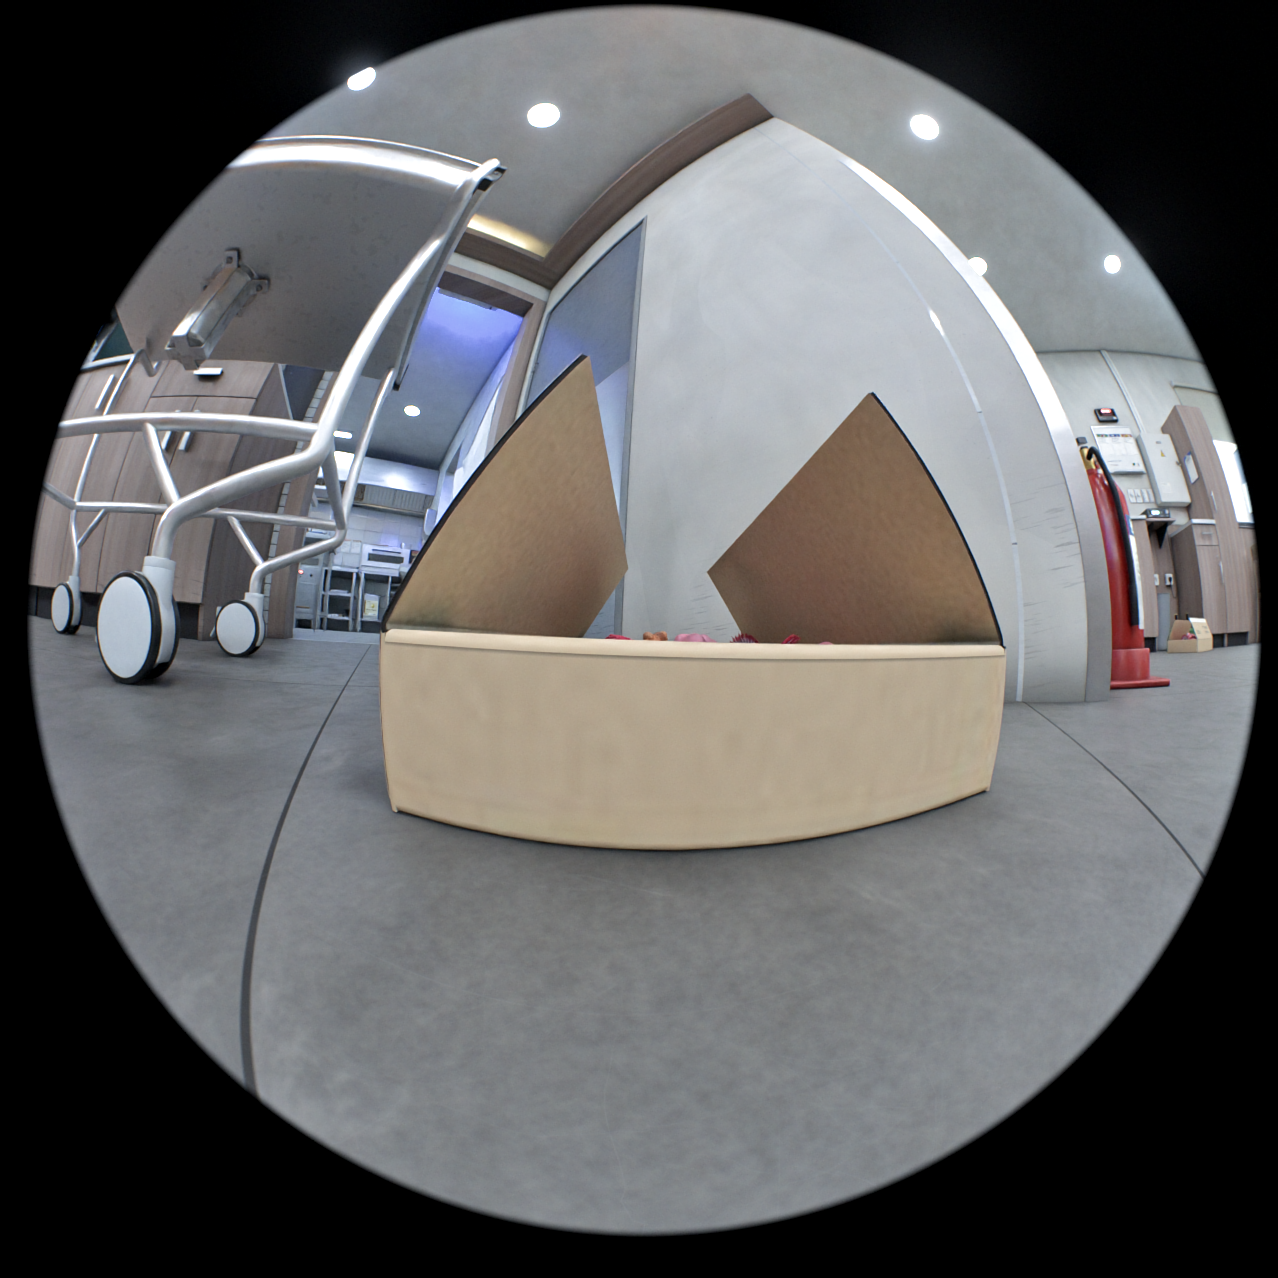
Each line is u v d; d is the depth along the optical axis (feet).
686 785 0.328
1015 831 0.208
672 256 2.617
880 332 1.242
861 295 1.268
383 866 0.219
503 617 0.702
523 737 0.330
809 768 0.329
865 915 0.185
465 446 9.334
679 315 2.480
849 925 0.179
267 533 2.771
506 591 0.643
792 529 0.839
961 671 0.336
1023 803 0.253
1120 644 0.609
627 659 0.335
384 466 12.178
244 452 1.629
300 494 3.197
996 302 0.644
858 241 1.151
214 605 1.585
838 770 0.329
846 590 0.745
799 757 0.330
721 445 2.114
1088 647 0.605
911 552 0.488
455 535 0.397
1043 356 3.548
